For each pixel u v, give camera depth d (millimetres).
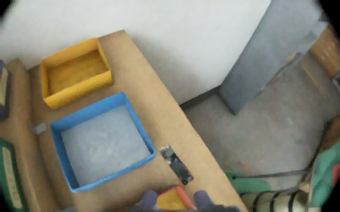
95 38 349
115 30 433
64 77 331
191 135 316
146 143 282
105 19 381
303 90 1774
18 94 235
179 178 274
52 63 330
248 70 1071
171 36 586
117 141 283
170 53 676
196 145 308
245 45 1001
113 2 348
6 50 246
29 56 315
